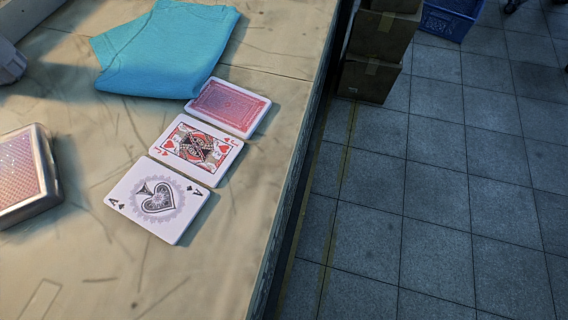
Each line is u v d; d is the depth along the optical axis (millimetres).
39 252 235
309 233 1144
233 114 298
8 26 348
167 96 306
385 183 1254
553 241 1131
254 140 290
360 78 1349
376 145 1352
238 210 253
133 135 293
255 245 238
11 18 348
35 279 225
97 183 266
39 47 358
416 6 1046
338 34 1363
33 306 216
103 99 317
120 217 250
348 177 1268
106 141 289
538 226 1160
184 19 373
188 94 297
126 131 295
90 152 283
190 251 236
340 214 1184
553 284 1053
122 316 212
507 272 1073
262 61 347
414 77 1571
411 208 1197
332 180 1261
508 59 1643
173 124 294
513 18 1831
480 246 1120
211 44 348
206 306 216
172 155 276
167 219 243
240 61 347
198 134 288
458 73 1587
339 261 1092
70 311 214
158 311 214
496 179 1265
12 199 240
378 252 1108
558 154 1329
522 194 1230
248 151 284
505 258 1098
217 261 232
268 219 249
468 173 1279
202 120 302
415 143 1358
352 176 1271
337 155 1324
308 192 1231
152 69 327
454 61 1634
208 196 258
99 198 259
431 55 1659
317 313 1005
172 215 245
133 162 277
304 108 311
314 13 394
